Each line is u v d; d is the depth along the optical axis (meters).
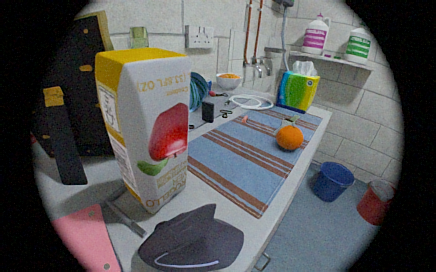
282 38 1.171
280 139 0.359
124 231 0.193
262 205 0.241
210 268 0.159
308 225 1.118
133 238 0.187
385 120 1.086
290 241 1.019
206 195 0.253
